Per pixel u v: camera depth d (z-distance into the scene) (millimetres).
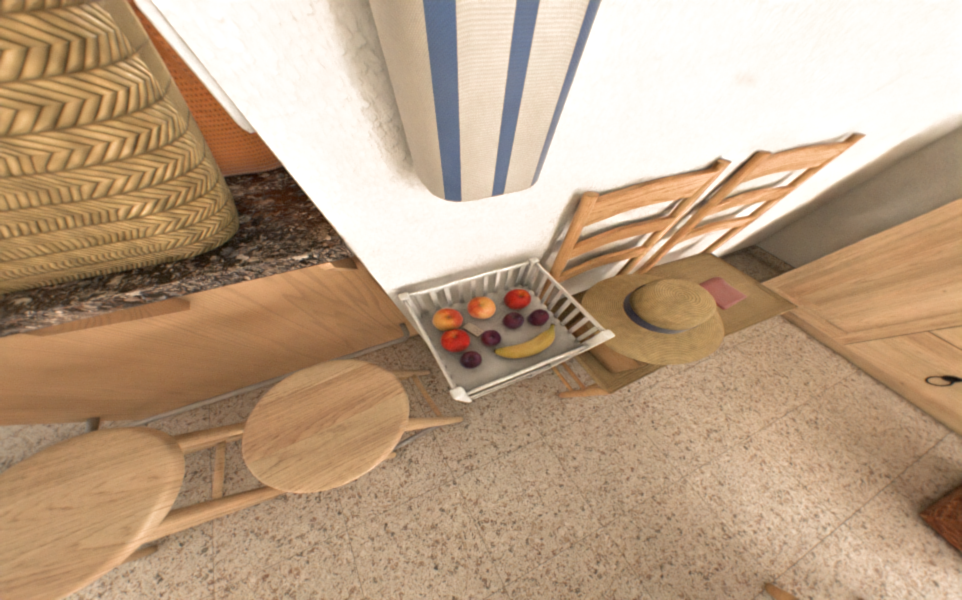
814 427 1047
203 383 867
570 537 825
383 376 487
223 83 173
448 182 228
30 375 544
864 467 970
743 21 268
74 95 159
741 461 967
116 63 168
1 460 887
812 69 372
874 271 1010
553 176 374
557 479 913
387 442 424
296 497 858
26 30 136
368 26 174
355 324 889
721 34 272
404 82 164
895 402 1119
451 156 201
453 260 479
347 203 290
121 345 563
